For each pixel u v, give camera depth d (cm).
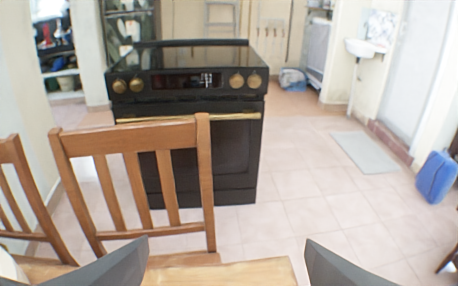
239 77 114.7
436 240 138.5
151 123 59.0
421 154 191.7
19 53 105.6
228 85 116.9
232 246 136.1
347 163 208.0
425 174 171.0
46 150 140.6
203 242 137.1
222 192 153.3
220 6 307.3
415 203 168.5
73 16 203.8
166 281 43.0
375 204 167.6
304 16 331.6
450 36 144.9
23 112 115.0
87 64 234.7
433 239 139.4
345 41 237.8
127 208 153.1
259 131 133.6
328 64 273.0
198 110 121.4
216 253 82.2
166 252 129.2
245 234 143.7
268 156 210.8
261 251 134.3
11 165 103.1
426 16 170.7
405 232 145.7
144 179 138.9
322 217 156.9
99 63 237.4
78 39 218.1
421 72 189.2
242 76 115.5
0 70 90.6
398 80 220.0
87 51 227.4
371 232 146.5
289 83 336.5
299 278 120.7
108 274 7.6
